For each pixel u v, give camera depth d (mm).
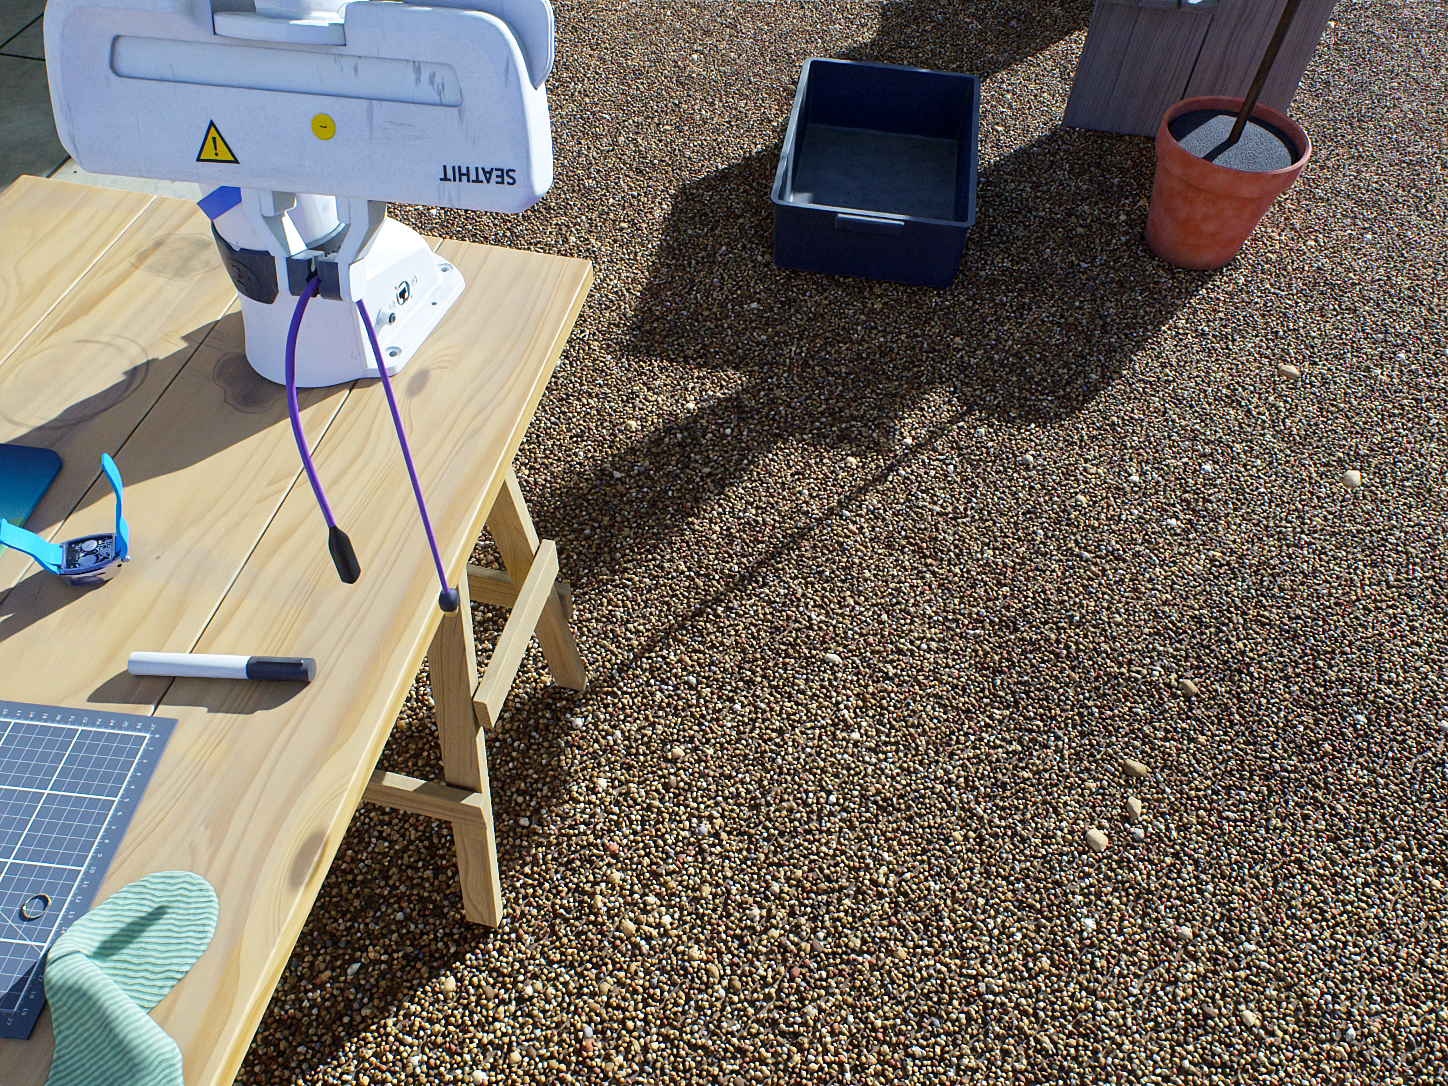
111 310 1077
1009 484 1996
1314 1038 1409
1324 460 2055
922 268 2309
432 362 1042
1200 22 2519
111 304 1082
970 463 2033
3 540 820
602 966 1439
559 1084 1347
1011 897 1513
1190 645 1782
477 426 990
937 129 2685
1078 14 3169
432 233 2424
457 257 1144
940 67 2946
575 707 1686
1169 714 1703
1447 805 1617
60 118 444
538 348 1058
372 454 965
